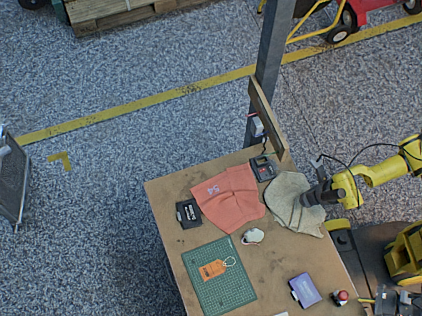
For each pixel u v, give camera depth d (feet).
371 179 5.470
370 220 9.046
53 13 10.758
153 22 10.716
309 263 6.199
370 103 10.023
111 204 9.068
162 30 10.637
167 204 6.468
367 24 10.810
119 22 10.608
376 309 5.516
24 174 9.083
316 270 6.166
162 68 10.255
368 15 10.909
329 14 10.898
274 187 6.532
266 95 5.827
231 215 6.416
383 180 5.497
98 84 10.072
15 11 10.759
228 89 10.087
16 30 10.560
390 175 5.493
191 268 6.132
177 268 6.141
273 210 6.367
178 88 10.071
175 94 10.014
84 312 8.309
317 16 10.869
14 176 8.595
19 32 10.541
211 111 9.877
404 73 10.326
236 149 9.557
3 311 8.289
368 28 10.768
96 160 9.408
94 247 8.747
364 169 5.456
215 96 10.015
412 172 5.446
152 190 6.540
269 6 4.565
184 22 10.733
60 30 10.583
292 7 4.505
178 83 10.119
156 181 6.592
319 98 10.046
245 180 6.607
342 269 6.177
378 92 10.130
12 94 9.939
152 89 10.051
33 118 9.735
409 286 8.035
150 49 10.436
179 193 6.531
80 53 10.361
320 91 10.112
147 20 10.734
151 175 9.309
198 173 6.649
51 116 9.760
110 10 10.230
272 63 5.240
